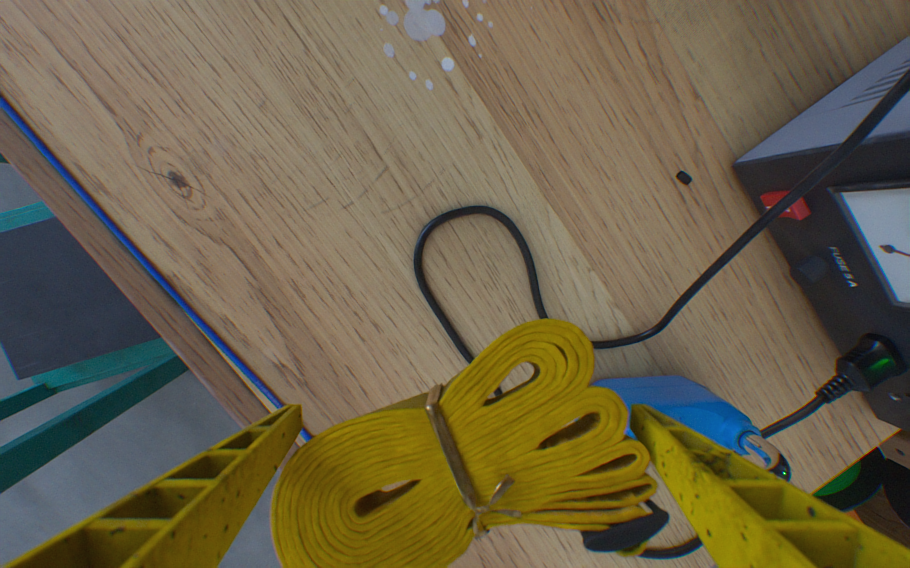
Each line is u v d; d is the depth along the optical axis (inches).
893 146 7.20
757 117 10.94
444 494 4.73
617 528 4.26
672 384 10.87
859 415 12.29
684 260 11.25
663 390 10.52
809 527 3.00
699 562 12.43
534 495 4.65
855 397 12.20
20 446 18.29
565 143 10.60
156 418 44.89
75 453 44.61
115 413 23.67
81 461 44.77
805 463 12.33
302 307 10.54
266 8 9.65
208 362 10.50
